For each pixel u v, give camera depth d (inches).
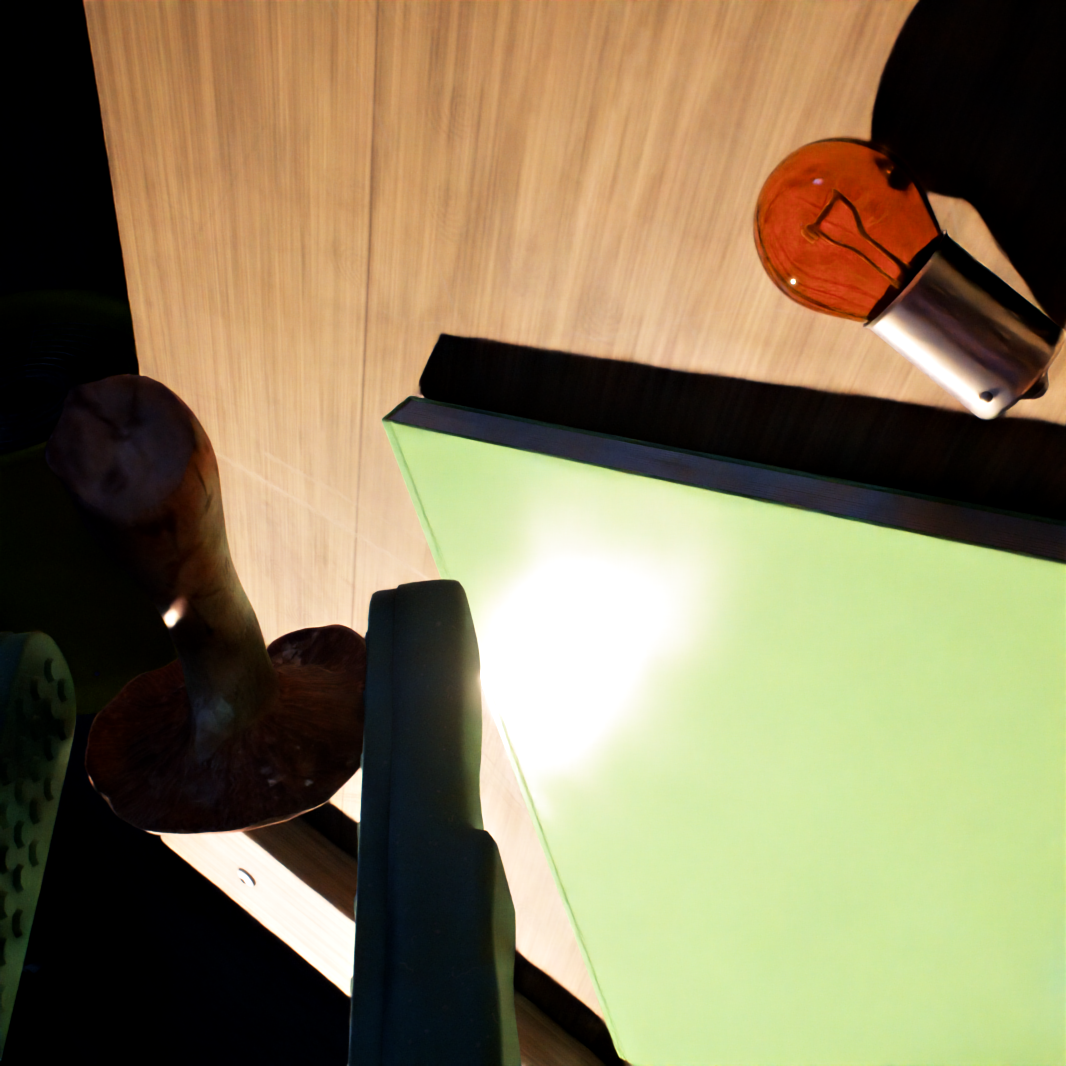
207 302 12.83
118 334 70.03
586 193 9.17
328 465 13.30
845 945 12.01
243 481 14.55
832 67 7.56
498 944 5.43
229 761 6.57
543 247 9.72
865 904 11.44
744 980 13.51
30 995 187.61
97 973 186.60
